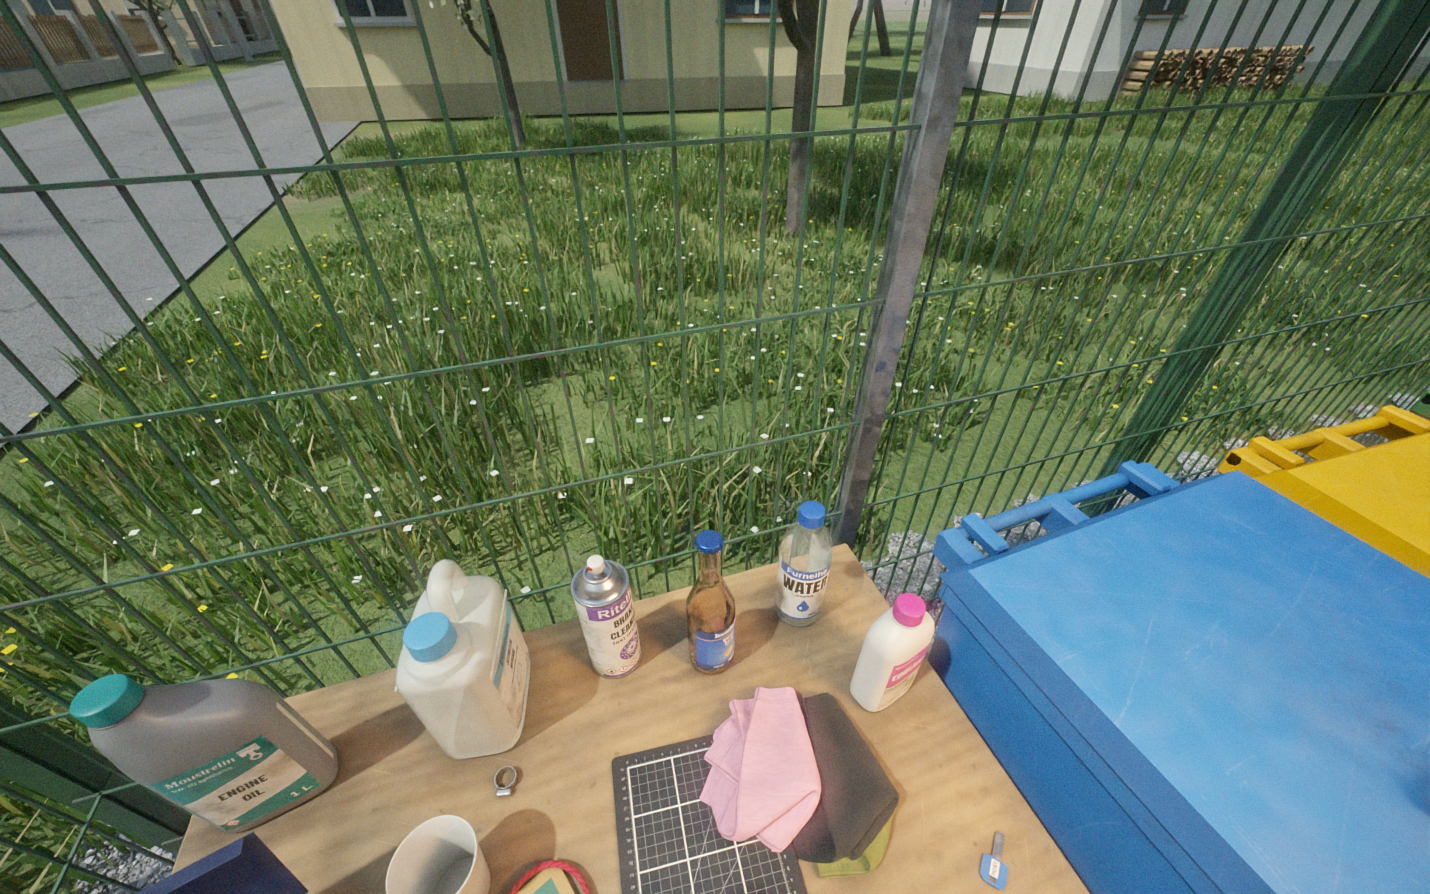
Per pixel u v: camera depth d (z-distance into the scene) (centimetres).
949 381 271.1
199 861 41.6
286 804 57.3
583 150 50.4
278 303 343.0
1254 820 45.0
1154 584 63.5
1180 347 108.6
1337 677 54.5
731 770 58.4
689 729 64.7
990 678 69.0
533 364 284.7
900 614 57.3
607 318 307.2
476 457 227.8
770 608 77.7
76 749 74.9
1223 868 44.7
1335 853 43.2
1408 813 45.3
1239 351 286.3
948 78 56.6
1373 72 77.3
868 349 78.5
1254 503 73.7
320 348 291.3
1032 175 561.7
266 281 381.5
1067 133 66.1
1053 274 79.0
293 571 175.1
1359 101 79.2
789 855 54.8
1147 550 67.4
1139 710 52.1
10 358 46.5
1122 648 57.1
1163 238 413.8
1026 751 66.4
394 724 65.3
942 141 60.6
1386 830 44.4
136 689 45.2
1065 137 66.4
